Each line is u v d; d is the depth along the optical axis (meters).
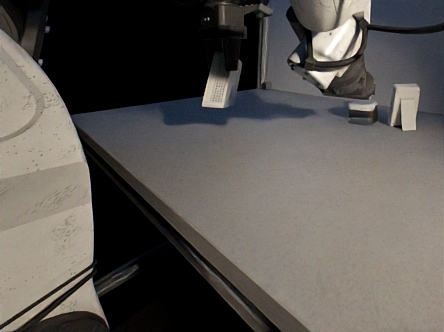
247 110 0.815
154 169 0.406
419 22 0.863
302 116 0.751
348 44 0.312
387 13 0.935
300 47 0.300
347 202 0.325
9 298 0.218
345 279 0.215
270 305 0.200
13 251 0.220
